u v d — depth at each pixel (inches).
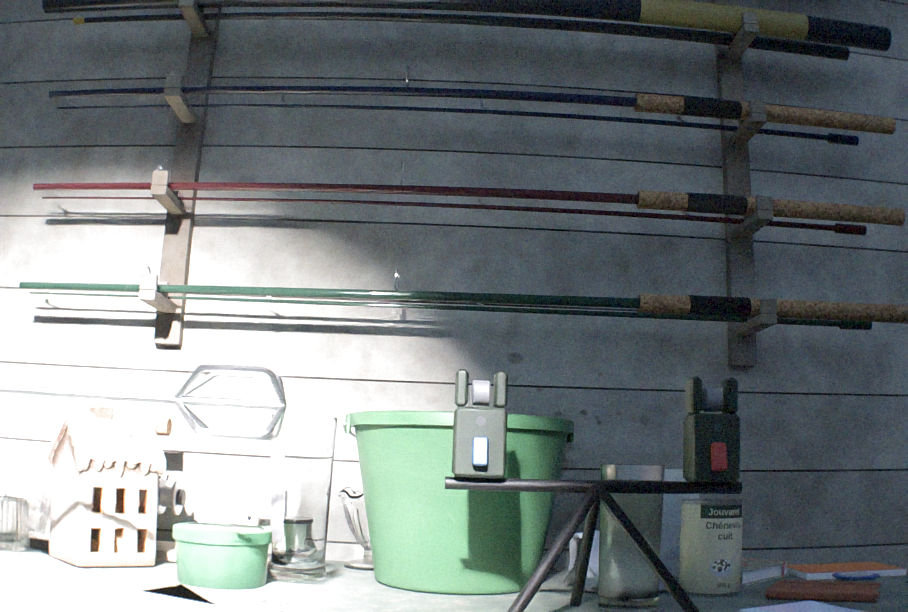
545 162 51.97
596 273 50.94
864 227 49.69
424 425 36.70
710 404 31.54
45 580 31.85
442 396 49.59
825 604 31.61
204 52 51.88
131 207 50.98
